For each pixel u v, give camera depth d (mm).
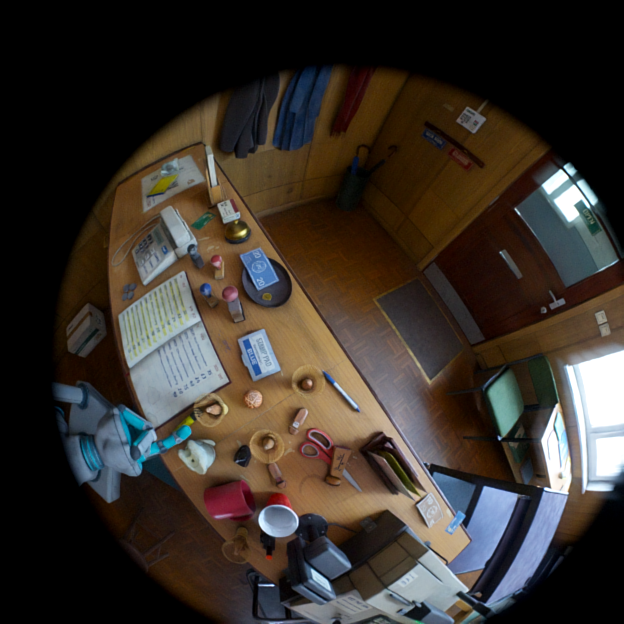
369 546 395
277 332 537
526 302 1241
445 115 742
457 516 556
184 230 428
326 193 1823
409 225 1751
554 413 1172
